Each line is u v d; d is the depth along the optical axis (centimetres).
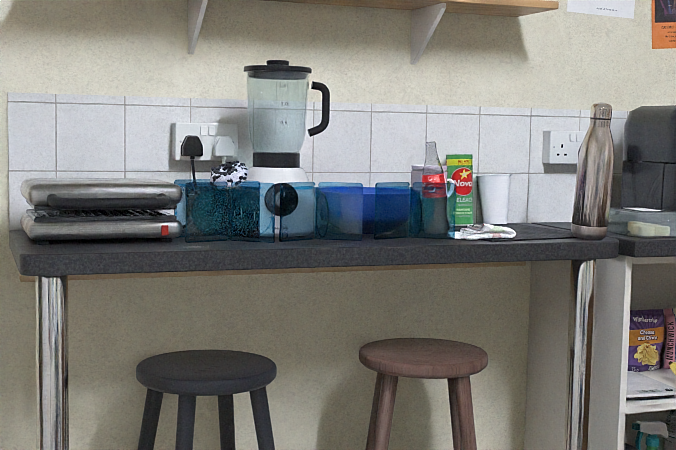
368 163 249.4
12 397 225.9
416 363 215.8
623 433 234.4
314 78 243.3
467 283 263.1
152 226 200.7
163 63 230.4
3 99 219.2
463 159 248.9
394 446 260.3
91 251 187.0
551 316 259.8
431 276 259.2
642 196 255.5
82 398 231.3
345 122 246.3
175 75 231.6
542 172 266.9
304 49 241.8
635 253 226.4
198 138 227.7
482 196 254.5
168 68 230.9
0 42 217.9
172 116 231.5
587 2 267.4
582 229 224.8
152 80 229.9
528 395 271.0
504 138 262.0
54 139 223.0
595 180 222.3
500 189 252.5
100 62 225.6
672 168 244.3
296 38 240.8
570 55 267.4
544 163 266.8
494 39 259.1
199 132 230.1
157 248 193.7
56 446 189.8
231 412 224.3
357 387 255.0
